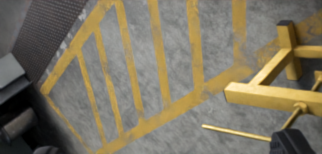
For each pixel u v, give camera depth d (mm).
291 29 1526
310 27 1488
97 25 2369
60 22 2619
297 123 1780
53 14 2624
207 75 1996
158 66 2205
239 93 1392
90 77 2743
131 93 2520
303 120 1748
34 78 3369
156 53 2157
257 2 1585
